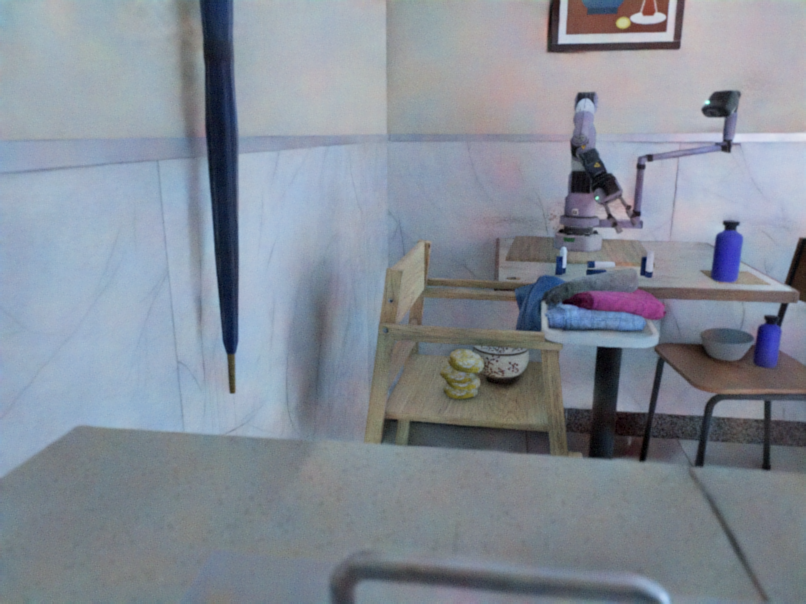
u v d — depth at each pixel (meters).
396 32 2.198
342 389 1.756
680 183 2.187
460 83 2.209
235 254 0.865
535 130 2.212
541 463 0.375
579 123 1.793
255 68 1.058
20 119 0.546
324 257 1.524
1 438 0.538
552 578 0.213
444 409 1.328
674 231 2.229
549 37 2.131
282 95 1.193
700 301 2.277
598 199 1.711
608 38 2.091
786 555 0.293
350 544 0.302
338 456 0.384
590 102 1.839
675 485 0.351
